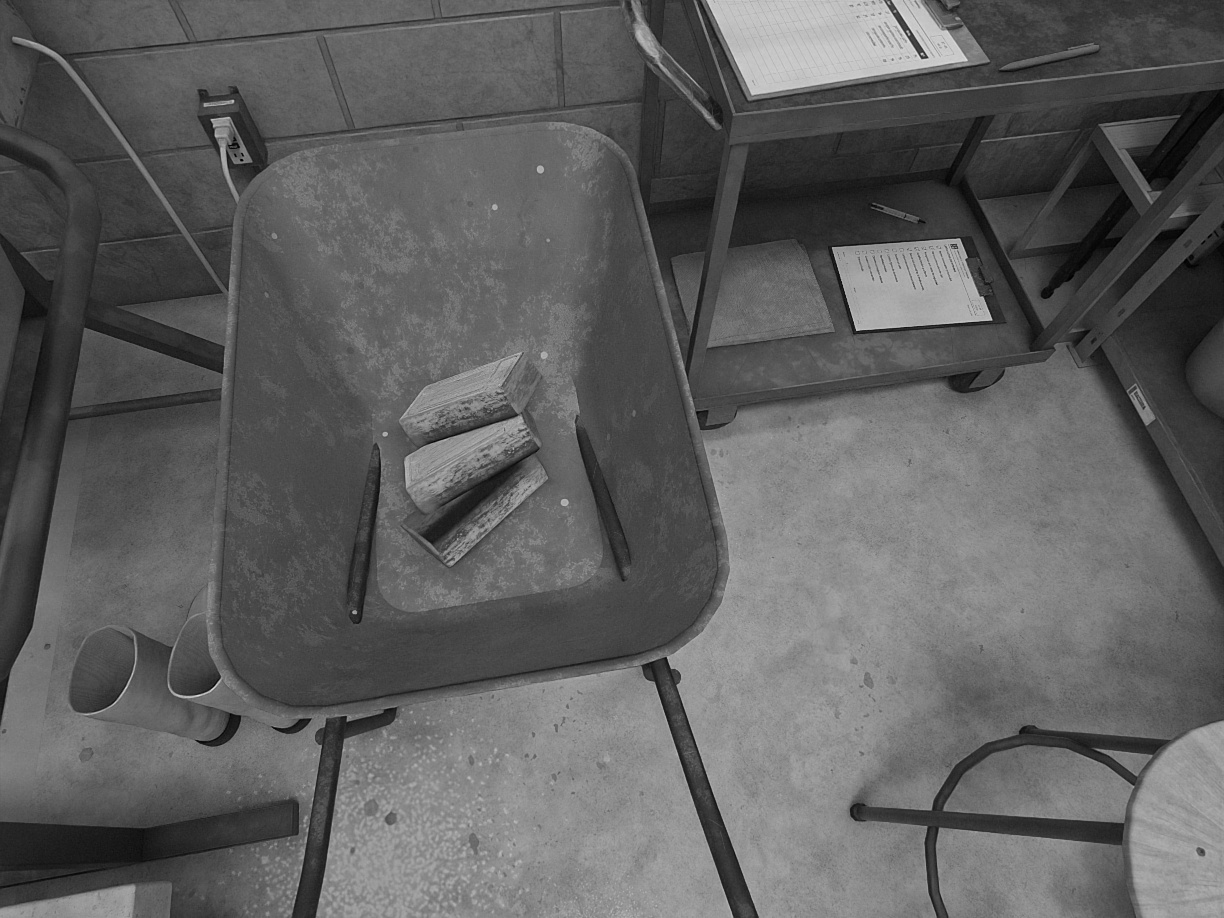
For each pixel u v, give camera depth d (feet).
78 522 5.021
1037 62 3.107
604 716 4.492
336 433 3.886
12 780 4.315
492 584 3.724
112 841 3.823
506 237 4.148
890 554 4.956
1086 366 5.611
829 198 5.606
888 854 4.177
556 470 4.003
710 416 5.119
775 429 5.368
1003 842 4.207
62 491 5.119
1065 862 4.165
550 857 4.160
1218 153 3.519
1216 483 4.765
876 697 4.551
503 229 4.136
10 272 2.511
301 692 2.818
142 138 4.611
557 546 3.814
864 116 2.963
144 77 4.285
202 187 4.988
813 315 5.077
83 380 5.514
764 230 5.463
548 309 4.263
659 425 3.458
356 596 3.549
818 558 4.941
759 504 5.109
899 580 4.878
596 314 4.137
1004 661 4.651
